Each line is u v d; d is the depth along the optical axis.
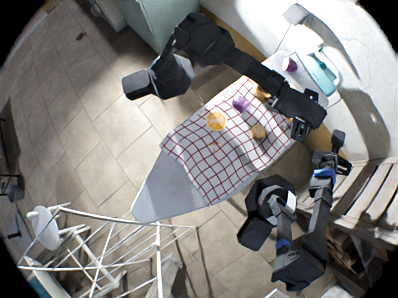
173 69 0.691
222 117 0.703
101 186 1.621
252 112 0.747
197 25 0.364
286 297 1.412
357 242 0.623
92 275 1.536
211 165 0.734
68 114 1.706
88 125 1.681
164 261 1.461
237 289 1.483
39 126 1.716
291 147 1.591
